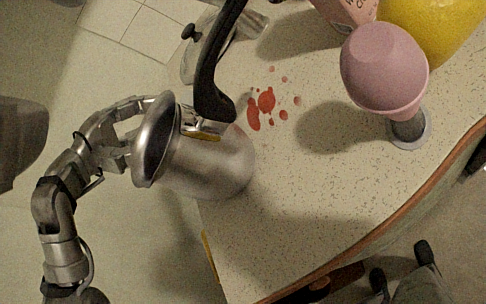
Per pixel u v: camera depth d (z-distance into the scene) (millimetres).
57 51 430
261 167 241
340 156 181
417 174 131
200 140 194
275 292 185
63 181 224
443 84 123
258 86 282
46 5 348
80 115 594
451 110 116
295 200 200
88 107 590
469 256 552
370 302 560
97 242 937
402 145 143
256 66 297
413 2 87
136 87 615
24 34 369
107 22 448
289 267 183
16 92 437
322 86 212
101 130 291
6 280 553
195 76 157
